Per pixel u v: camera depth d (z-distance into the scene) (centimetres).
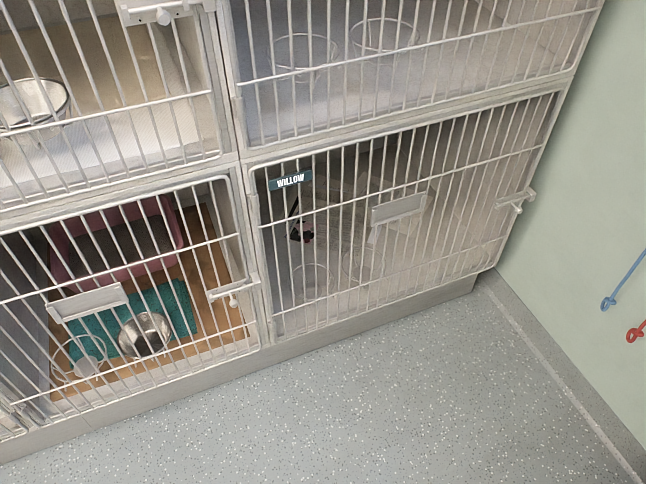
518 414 145.1
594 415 142.4
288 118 93.7
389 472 134.5
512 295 163.3
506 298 167.1
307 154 91.8
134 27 116.0
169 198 162.8
